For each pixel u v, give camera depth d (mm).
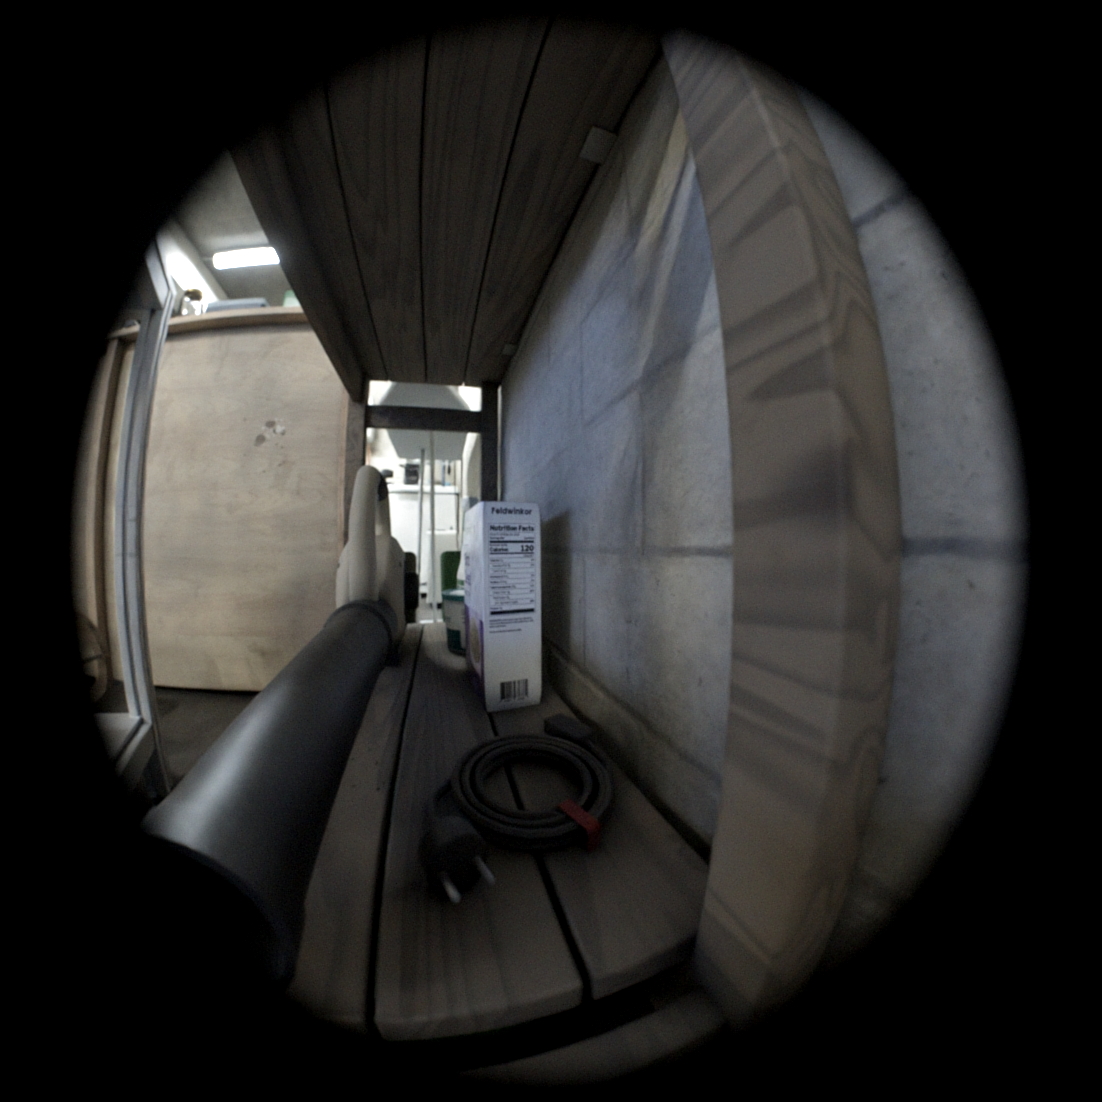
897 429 102
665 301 239
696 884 156
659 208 234
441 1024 90
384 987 98
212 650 793
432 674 490
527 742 295
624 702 307
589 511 380
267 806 94
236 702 784
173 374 737
